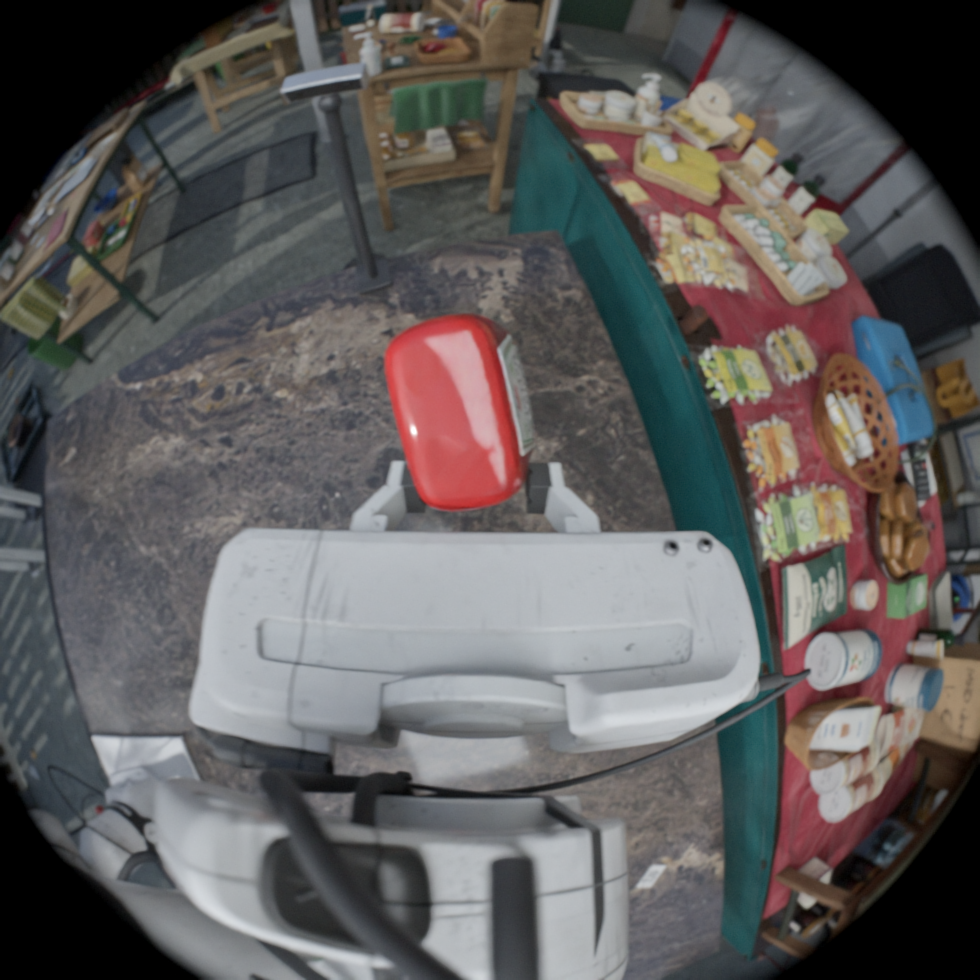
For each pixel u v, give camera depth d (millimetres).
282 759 104
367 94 774
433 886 51
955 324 986
